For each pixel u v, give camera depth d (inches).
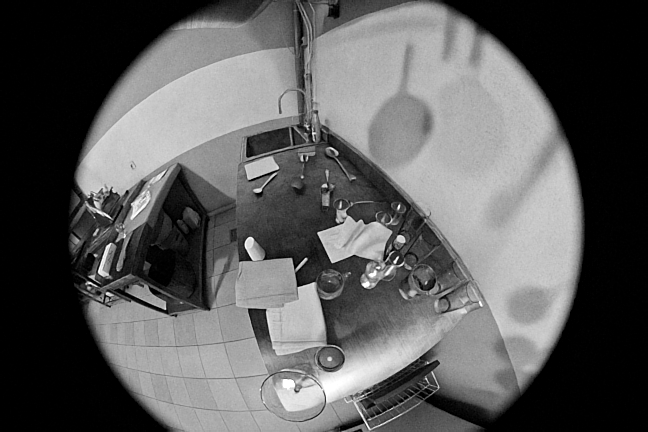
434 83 9.74
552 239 3.66
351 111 26.98
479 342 11.73
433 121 13.01
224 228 64.76
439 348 20.65
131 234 19.78
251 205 24.22
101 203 13.12
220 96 33.29
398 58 11.07
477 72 4.69
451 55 5.52
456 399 12.49
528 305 5.65
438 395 18.63
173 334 33.35
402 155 20.47
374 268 13.67
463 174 12.46
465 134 10.11
